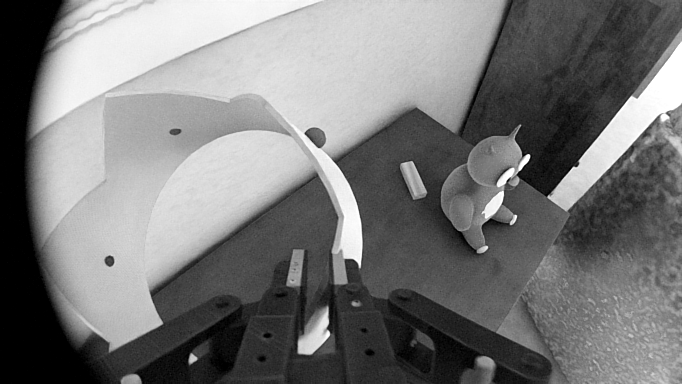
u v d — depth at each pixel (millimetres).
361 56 511
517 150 447
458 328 100
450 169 638
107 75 238
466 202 475
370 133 687
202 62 317
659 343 698
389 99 662
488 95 1019
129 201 211
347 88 533
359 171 609
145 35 245
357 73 530
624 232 752
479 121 1103
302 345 132
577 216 902
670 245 640
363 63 526
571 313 977
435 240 542
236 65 351
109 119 170
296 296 111
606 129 1975
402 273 501
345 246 166
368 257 510
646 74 682
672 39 608
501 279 514
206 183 419
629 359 793
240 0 293
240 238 502
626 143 1921
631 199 722
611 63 723
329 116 542
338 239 158
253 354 75
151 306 212
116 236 202
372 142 657
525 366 84
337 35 443
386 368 74
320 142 193
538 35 807
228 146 412
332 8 407
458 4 641
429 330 102
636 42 661
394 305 112
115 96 160
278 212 538
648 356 734
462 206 475
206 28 284
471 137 1170
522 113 971
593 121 833
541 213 601
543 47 816
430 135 688
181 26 265
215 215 469
